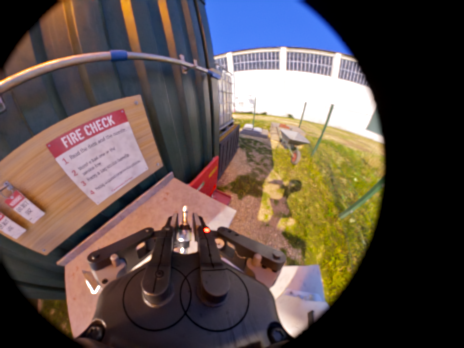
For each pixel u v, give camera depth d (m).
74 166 0.215
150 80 0.361
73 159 0.208
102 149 0.278
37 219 0.108
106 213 0.391
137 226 0.385
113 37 0.174
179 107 0.605
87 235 0.316
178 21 0.263
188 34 0.381
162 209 0.451
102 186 0.308
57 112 0.157
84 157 0.236
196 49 0.457
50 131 0.134
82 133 0.211
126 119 0.310
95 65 0.180
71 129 0.182
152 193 0.533
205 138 0.941
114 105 0.260
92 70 0.182
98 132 0.251
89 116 0.212
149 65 0.321
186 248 0.092
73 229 0.225
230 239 0.058
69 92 0.175
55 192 0.172
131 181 0.408
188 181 0.989
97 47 0.147
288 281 0.099
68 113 0.202
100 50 0.160
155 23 0.231
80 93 0.207
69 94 0.178
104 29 0.122
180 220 0.388
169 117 0.526
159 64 0.350
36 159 0.115
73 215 0.227
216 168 1.138
